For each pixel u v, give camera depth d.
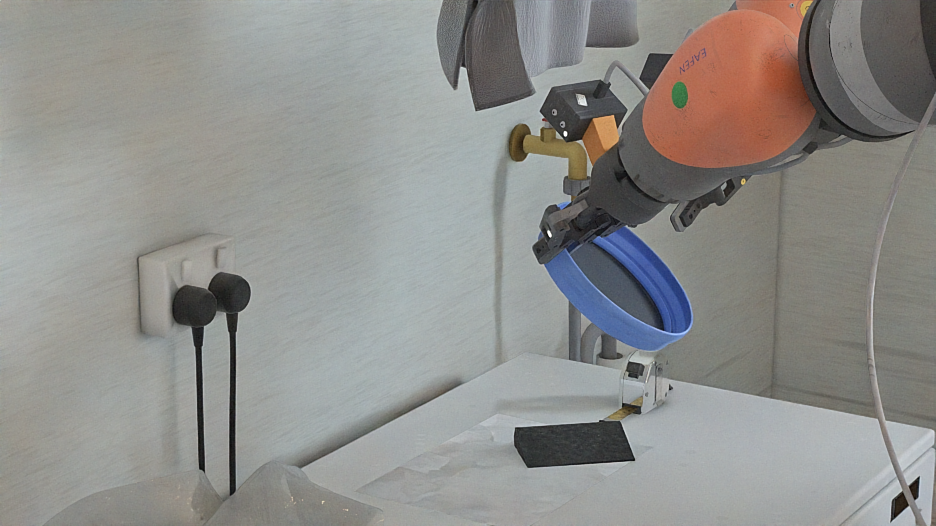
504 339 2.935
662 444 2.500
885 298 3.629
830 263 3.667
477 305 2.860
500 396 2.659
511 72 2.091
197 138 2.300
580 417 2.587
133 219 2.229
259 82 2.379
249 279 2.417
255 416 2.465
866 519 2.381
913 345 3.621
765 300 3.696
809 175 3.650
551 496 2.344
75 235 2.156
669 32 3.230
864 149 3.587
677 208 2.184
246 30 2.346
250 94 2.369
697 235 3.420
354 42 2.525
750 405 2.630
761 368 3.725
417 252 2.712
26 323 2.113
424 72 2.665
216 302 2.257
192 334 2.258
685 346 3.443
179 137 2.274
